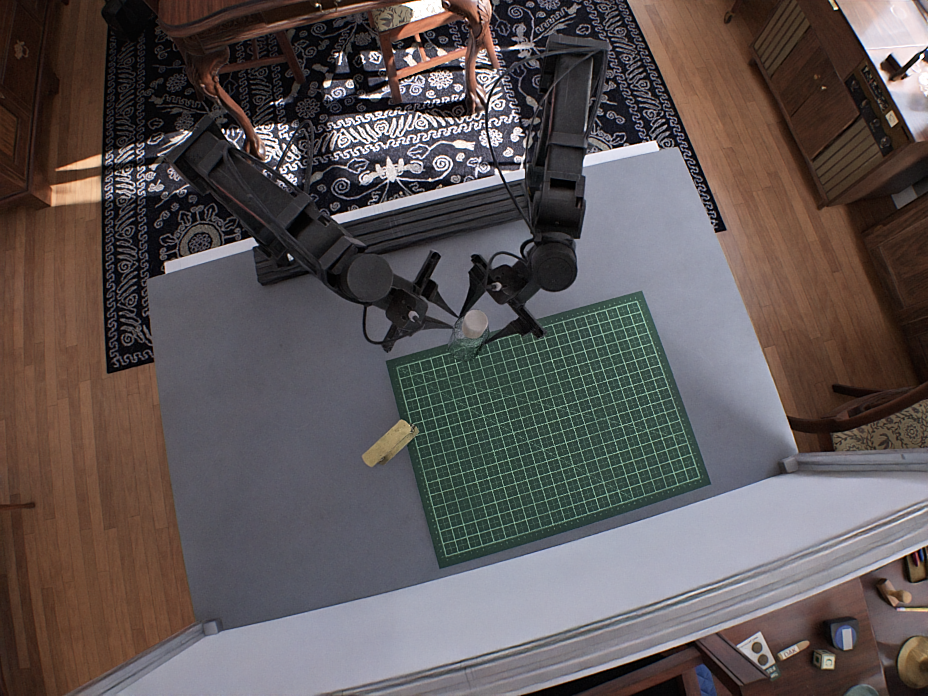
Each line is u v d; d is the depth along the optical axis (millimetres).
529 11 2338
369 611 854
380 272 638
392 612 811
